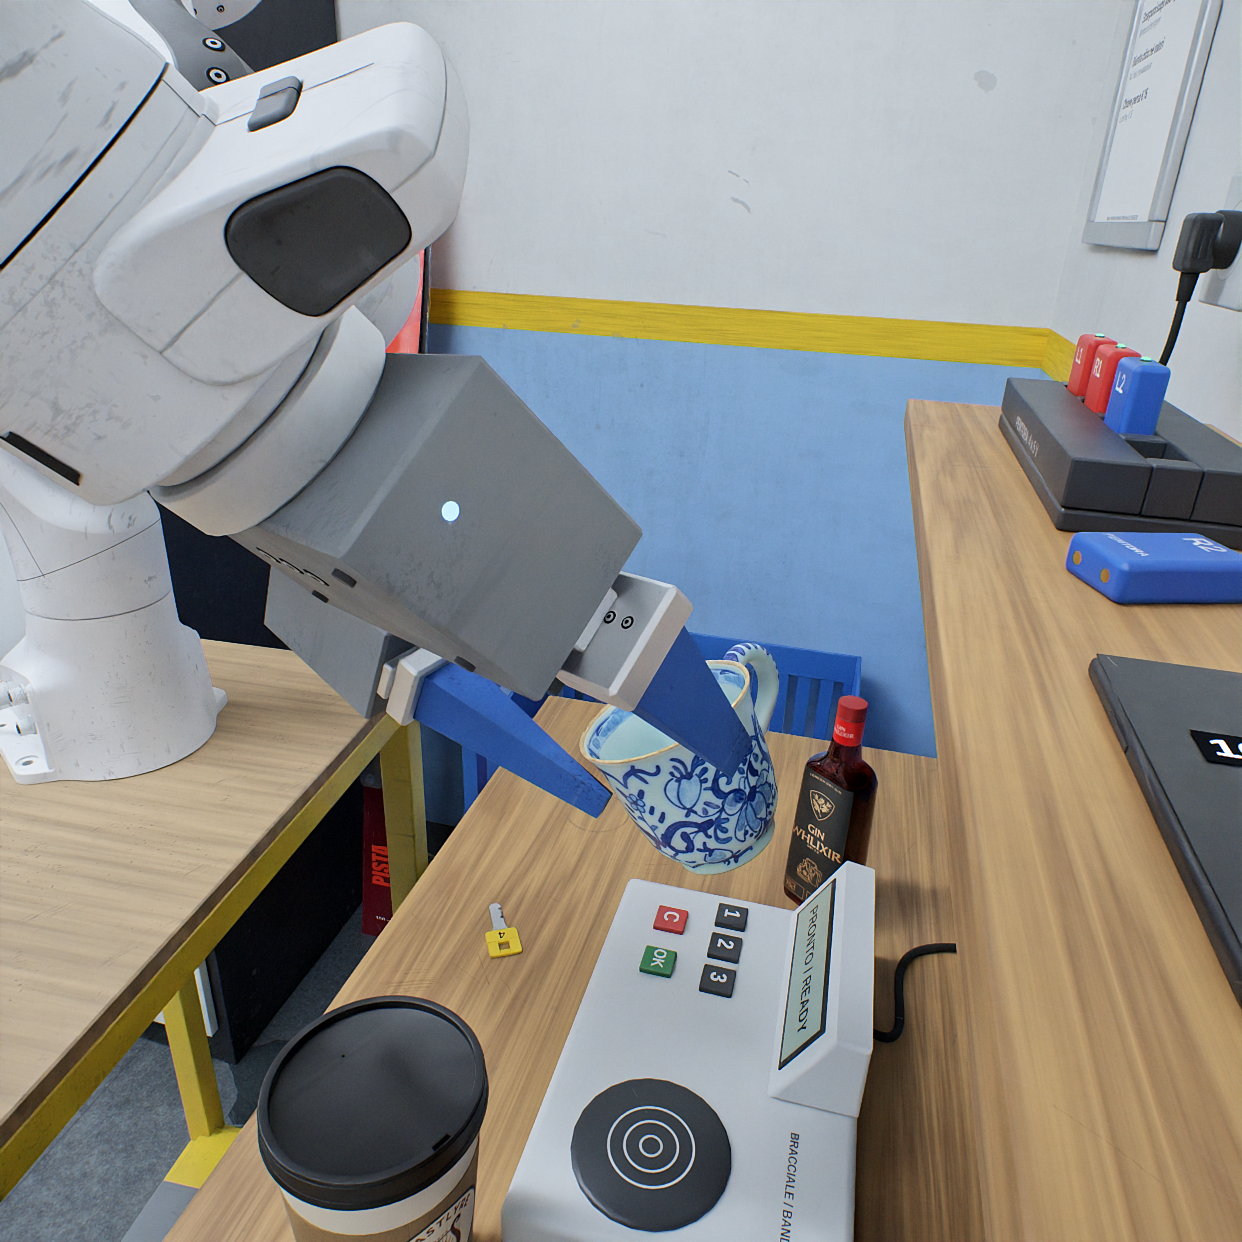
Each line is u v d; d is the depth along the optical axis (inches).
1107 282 43.02
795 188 55.69
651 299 60.35
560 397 64.50
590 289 61.10
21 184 6.21
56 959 23.07
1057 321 53.21
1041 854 8.24
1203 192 31.67
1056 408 21.06
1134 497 16.54
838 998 19.91
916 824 31.57
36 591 28.15
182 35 13.94
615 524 9.51
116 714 29.82
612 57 55.46
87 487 7.88
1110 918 7.50
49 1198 54.51
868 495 61.71
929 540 16.38
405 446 7.82
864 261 56.28
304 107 6.99
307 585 11.88
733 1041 21.32
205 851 27.09
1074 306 49.31
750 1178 18.30
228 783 30.27
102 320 6.76
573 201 59.22
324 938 72.98
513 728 14.72
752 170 55.91
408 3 57.16
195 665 32.60
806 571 64.87
